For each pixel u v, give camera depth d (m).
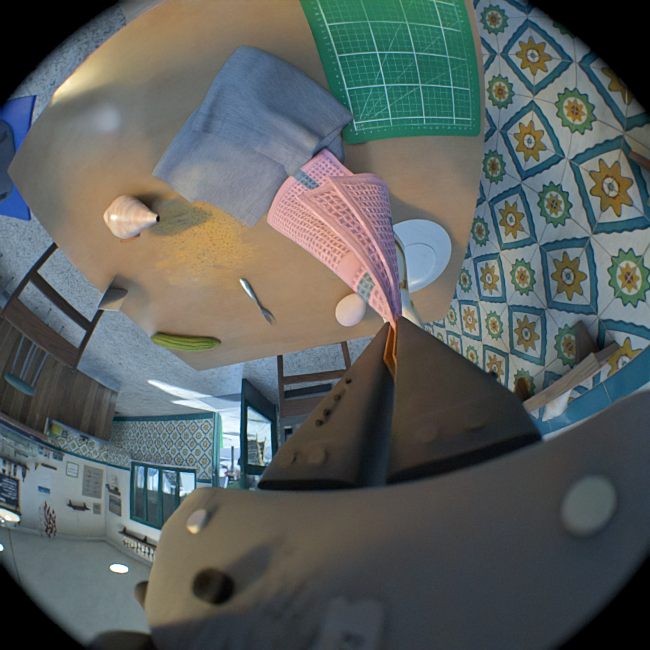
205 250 0.344
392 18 0.069
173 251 0.329
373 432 0.052
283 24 0.082
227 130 0.192
